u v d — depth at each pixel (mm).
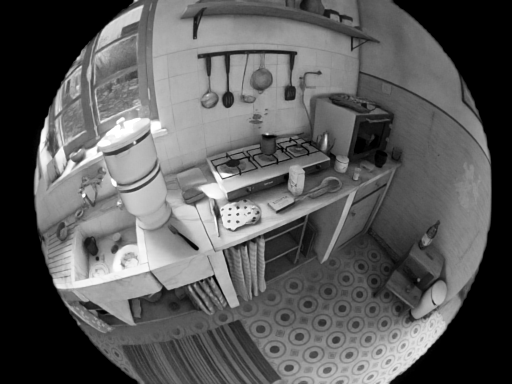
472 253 598
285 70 1047
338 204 1204
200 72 837
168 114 889
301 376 821
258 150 1159
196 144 1077
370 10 754
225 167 1019
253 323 1200
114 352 642
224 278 960
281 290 1419
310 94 1238
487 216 422
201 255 717
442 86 642
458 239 805
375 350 875
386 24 744
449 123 730
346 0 766
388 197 1494
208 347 1008
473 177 615
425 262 973
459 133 665
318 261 1616
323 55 1076
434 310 937
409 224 1323
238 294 1315
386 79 1096
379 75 1135
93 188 776
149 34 679
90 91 659
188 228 799
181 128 974
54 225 664
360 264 1557
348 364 838
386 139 1253
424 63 684
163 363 795
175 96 851
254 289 1247
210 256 796
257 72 982
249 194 968
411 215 1289
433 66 616
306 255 1558
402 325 981
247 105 1087
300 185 918
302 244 1489
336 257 1637
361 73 1282
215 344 1036
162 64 706
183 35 659
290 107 1232
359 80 1338
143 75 849
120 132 521
